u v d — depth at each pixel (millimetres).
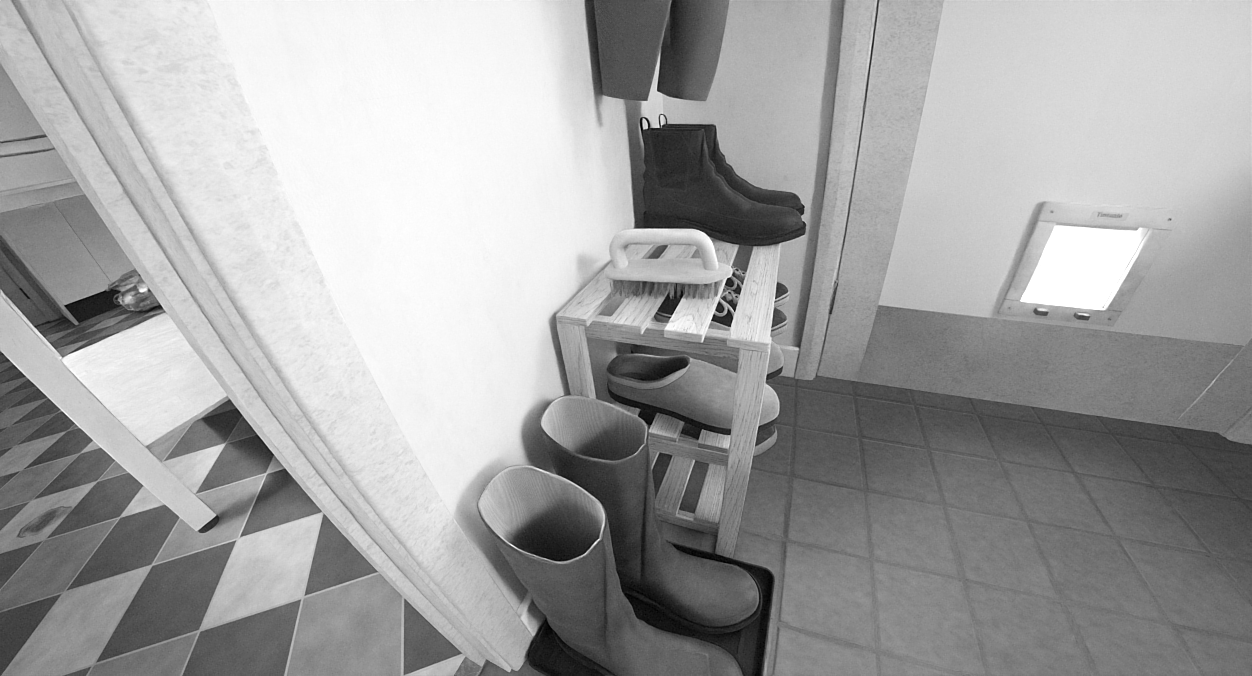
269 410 246
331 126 223
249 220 180
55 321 2239
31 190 978
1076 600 478
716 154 720
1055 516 592
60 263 1989
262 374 209
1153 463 637
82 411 542
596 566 338
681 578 539
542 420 444
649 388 574
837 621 523
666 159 635
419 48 270
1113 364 691
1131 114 506
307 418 232
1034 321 723
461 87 316
